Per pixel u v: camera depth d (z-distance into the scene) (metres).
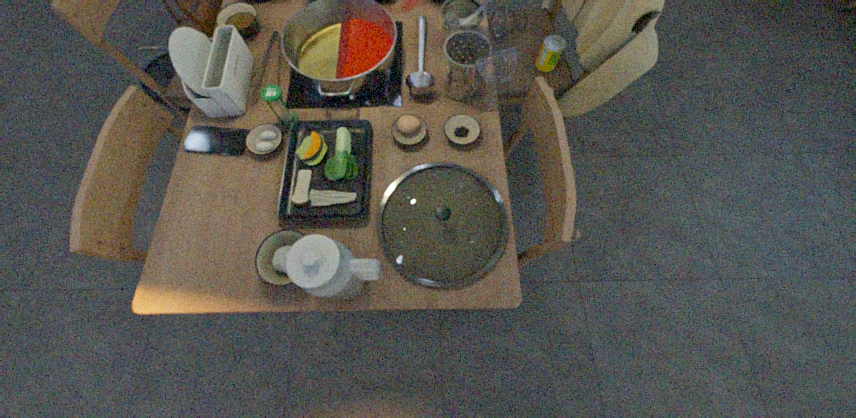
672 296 1.335
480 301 0.646
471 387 1.225
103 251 0.679
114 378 1.255
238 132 0.791
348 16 0.900
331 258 0.477
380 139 0.788
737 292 1.336
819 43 1.821
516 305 0.642
